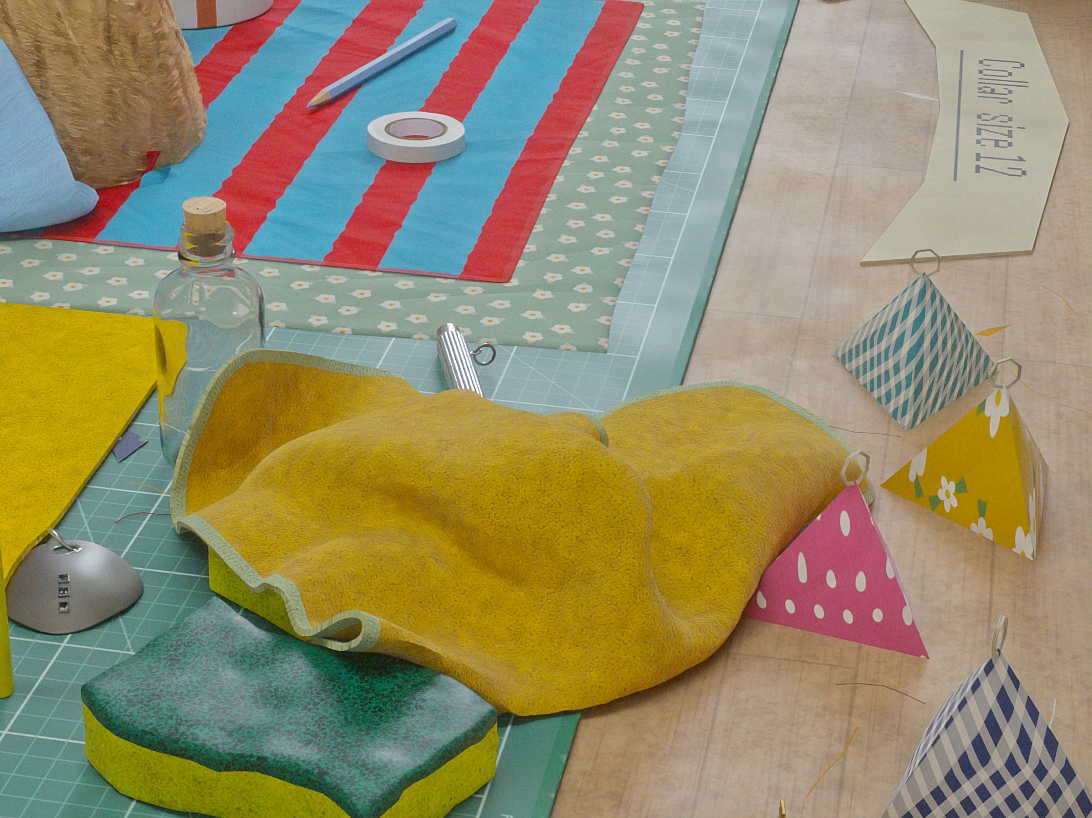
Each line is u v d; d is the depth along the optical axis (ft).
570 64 4.205
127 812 2.319
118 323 3.229
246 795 2.283
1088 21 4.523
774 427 2.915
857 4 4.580
